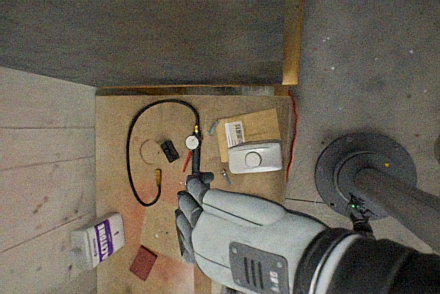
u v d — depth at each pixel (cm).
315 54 137.9
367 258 9.7
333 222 142.6
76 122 71.1
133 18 24.5
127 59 41.0
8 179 54.4
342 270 10.0
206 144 66.8
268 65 41.5
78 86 71.0
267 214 14.1
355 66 132.4
